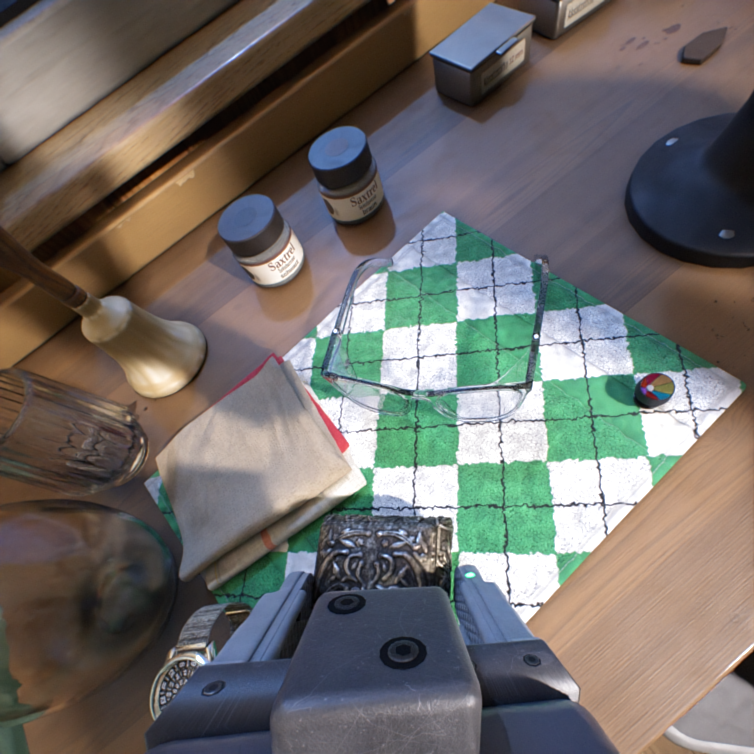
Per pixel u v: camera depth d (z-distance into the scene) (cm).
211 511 23.1
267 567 22.6
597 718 17.5
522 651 8.9
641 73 30.1
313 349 27.3
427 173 31.3
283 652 11.7
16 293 30.6
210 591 23.4
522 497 21.0
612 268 24.9
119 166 29.6
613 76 30.6
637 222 25.0
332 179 27.5
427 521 17.4
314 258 30.8
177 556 24.6
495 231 27.9
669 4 32.0
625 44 31.4
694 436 20.2
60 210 29.3
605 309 23.7
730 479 19.6
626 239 25.4
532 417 22.3
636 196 25.1
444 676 5.1
